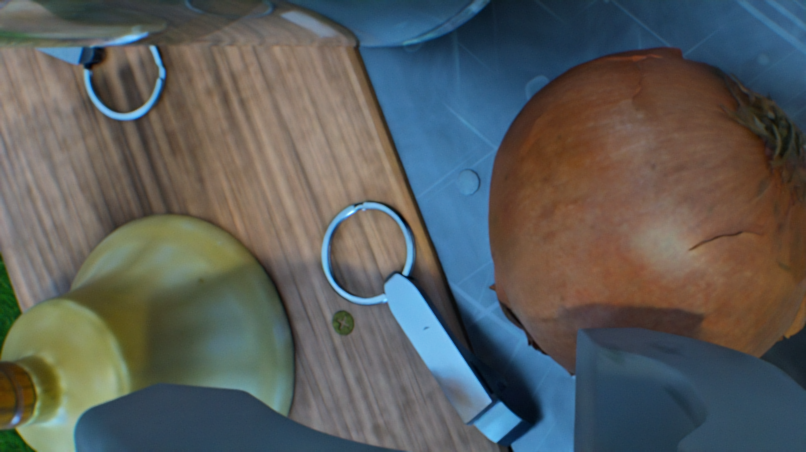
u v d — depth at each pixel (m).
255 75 0.367
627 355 0.216
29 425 0.327
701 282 0.260
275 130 0.367
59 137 0.393
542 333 0.280
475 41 0.343
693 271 0.260
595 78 0.274
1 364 0.317
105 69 0.384
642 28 0.328
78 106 0.389
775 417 0.184
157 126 0.380
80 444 0.200
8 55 0.396
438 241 0.354
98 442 0.188
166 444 0.177
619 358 0.219
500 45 0.341
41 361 0.327
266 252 0.373
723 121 0.267
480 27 0.342
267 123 0.368
